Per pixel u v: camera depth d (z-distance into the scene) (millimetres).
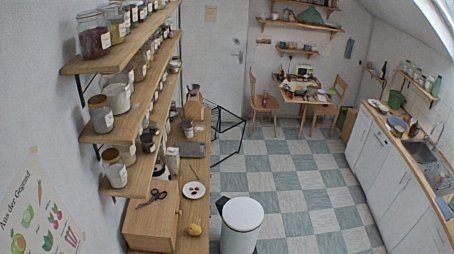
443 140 1765
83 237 743
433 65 1891
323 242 2124
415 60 2207
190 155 1796
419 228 1450
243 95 3557
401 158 1878
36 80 521
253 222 1696
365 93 3457
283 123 3814
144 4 1175
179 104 3693
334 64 3439
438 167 1620
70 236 654
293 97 2878
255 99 3227
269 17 3084
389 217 1937
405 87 2448
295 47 3311
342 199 2569
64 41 643
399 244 1673
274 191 2707
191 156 1787
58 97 642
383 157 2195
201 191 1533
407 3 1442
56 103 632
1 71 374
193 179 1630
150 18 1164
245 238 1729
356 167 2750
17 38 414
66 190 675
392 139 2021
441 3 1153
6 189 387
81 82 790
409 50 2299
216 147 3315
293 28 3160
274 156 3192
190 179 1629
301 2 2815
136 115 894
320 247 2080
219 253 2070
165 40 1682
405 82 2437
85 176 821
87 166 843
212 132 3580
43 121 565
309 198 2610
